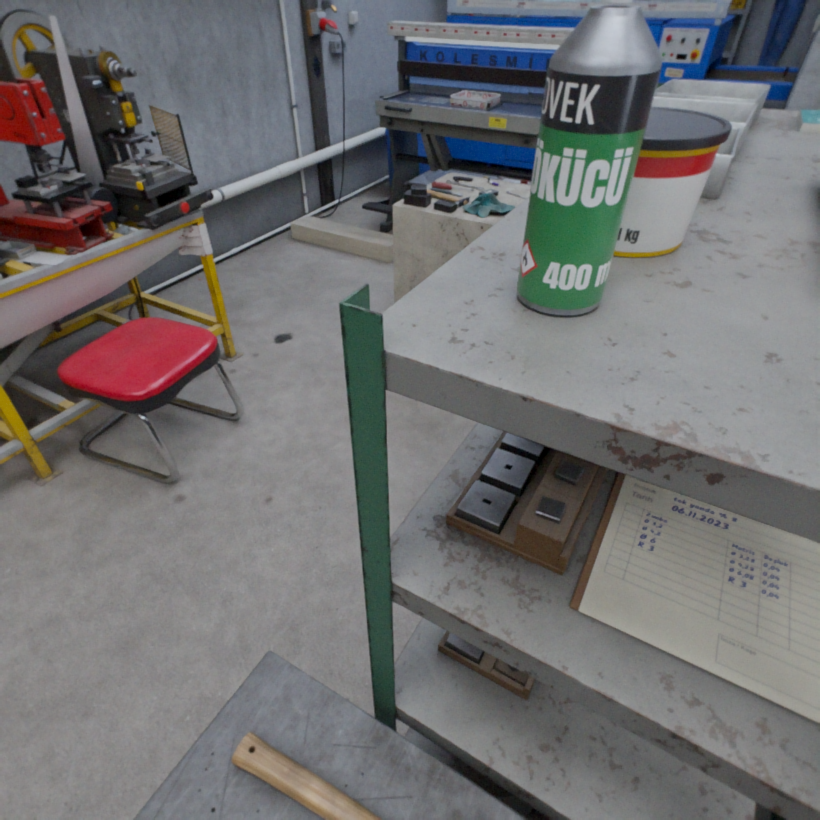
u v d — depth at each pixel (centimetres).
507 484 63.3
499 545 59.2
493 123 331.9
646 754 69.6
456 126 349.1
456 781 64.6
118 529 200.2
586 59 32.4
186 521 202.8
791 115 94.5
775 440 31.2
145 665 161.7
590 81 32.6
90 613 174.6
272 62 370.1
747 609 53.7
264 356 288.9
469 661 76.7
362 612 174.1
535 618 53.1
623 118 33.6
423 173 444.7
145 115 306.9
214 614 173.8
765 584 55.9
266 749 65.0
